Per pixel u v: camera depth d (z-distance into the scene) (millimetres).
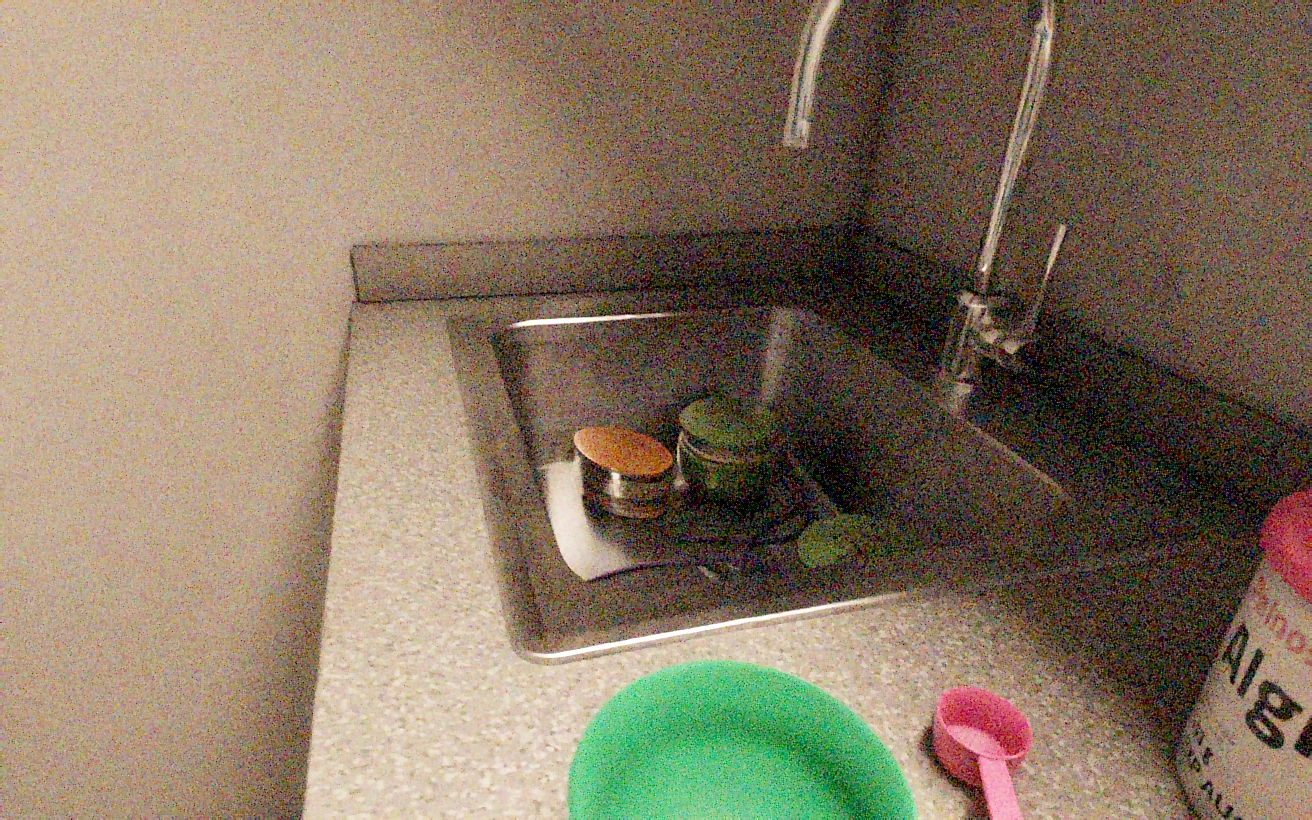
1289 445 513
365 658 387
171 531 906
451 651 393
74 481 850
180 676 999
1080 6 641
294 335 842
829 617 425
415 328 777
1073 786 339
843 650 403
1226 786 316
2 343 772
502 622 412
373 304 832
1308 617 278
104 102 706
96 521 877
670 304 862
